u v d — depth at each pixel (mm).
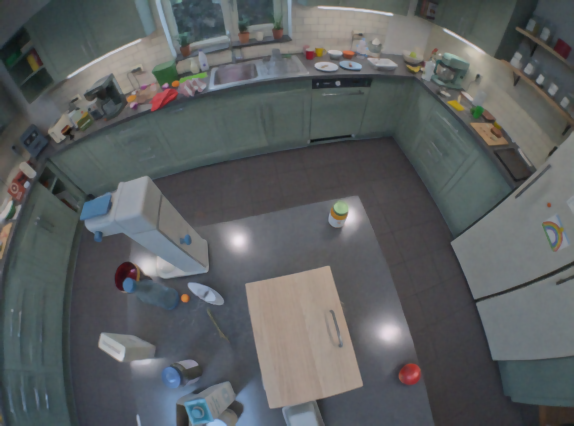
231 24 1595
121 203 417
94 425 830
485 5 782
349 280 761
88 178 1795
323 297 572
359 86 1758
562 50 437
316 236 856
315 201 2021
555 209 672
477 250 1380
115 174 1905
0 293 603
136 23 1002
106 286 1570
